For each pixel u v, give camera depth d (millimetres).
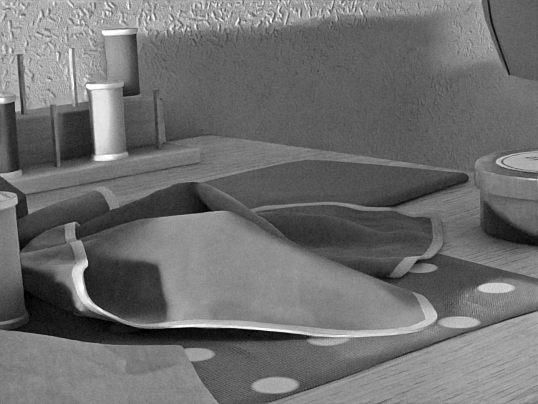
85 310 486
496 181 609
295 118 1127
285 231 620
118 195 784
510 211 608
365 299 500
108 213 604
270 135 1109
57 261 518
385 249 598
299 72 1123
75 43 958
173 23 1020
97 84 841
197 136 1053
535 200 594
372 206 692
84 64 967
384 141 1211
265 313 484
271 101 1105
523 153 661
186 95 1039
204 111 1055
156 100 884
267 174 791
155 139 918
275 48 1099
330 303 494
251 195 723
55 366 409
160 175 850
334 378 425
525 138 1367
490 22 948
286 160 889
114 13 979
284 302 492
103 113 846
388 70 1202
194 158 889
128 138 901
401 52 1211
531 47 894
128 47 902
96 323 504
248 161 892
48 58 944
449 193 744
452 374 426
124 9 985
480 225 643
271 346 465
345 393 413
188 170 865
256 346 466
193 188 598
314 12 1125
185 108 1041
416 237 614
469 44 1280
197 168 872
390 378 425
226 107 1071
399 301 502
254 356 454
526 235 604
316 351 456
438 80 1254
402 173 775
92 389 391
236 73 1073
